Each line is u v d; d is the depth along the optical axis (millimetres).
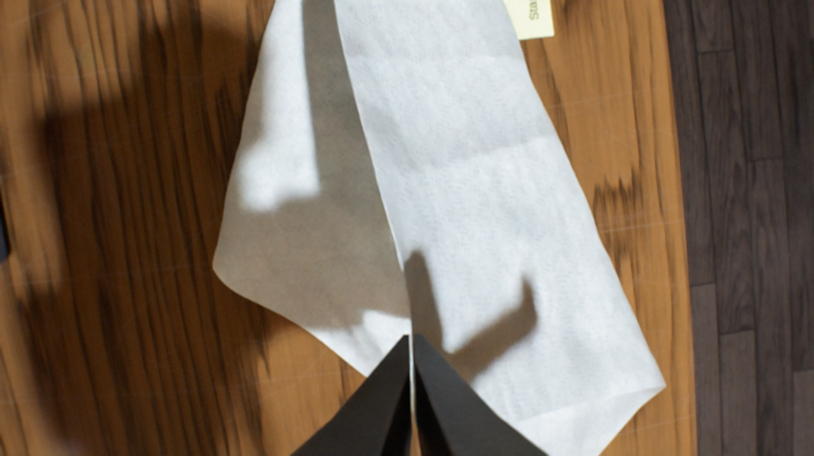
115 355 267
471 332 160
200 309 264
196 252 261
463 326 157
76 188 258
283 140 233
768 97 1125
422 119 174
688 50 1117
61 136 256
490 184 193
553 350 194
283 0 228
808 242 1155
